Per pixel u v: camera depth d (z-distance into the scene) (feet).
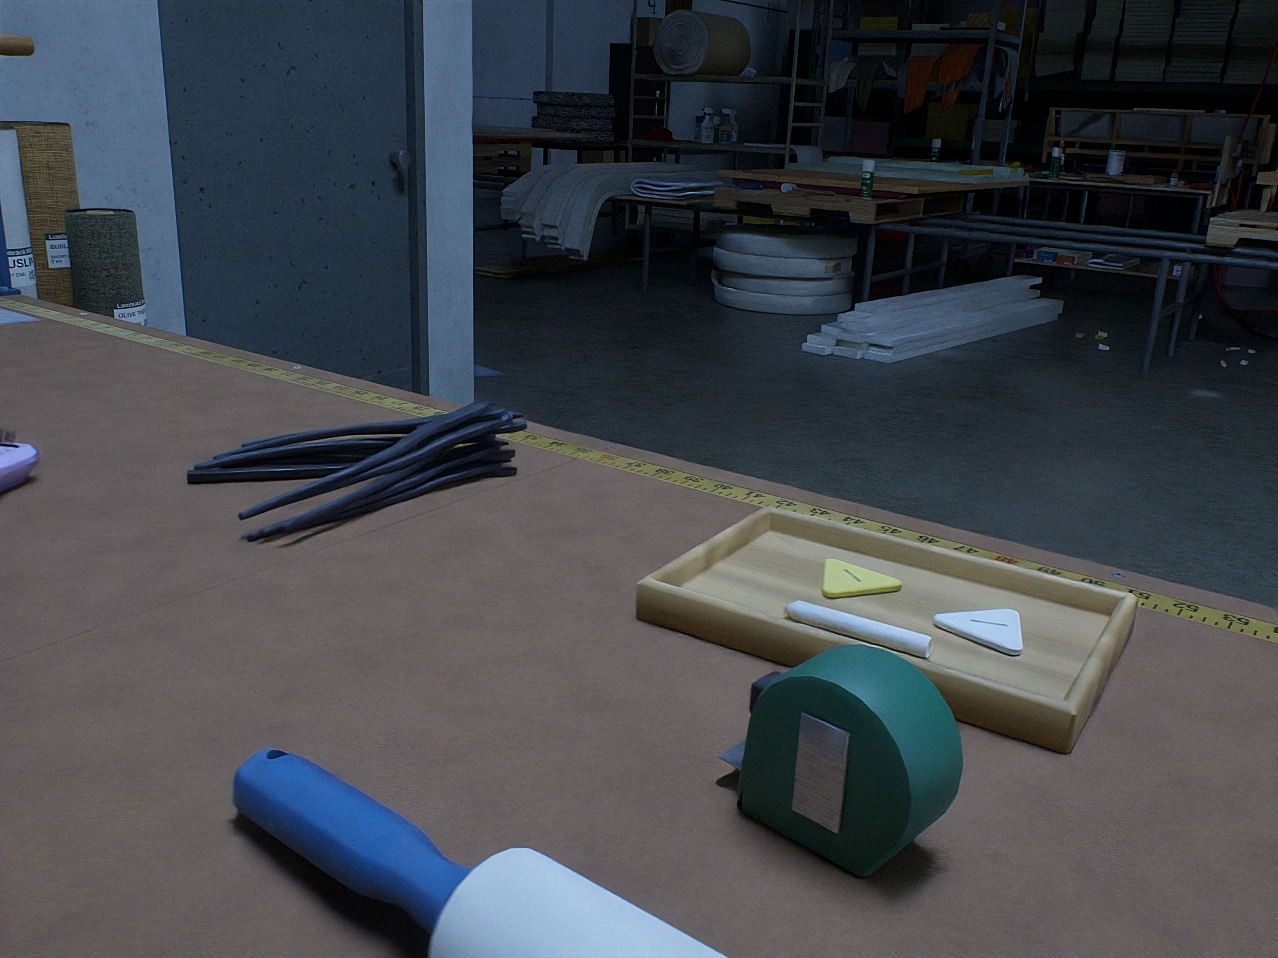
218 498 2.393
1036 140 50.518
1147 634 1.944
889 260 31.096
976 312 20.873
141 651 1.734
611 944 0.929
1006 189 51.618
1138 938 1.214
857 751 1.244
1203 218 47.301
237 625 1.831
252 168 10.525
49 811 1.345
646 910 1.224
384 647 1.780
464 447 2.608
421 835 1.192
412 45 11.627
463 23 12.130
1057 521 11.251
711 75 28.518
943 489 12.070
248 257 10.700
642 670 1.743
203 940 1.153
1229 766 1.551
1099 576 2.185
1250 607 2.074
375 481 2.347
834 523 2.198
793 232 23.528
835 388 16.306
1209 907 1.268
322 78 10.937
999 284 22.690
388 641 1.800
